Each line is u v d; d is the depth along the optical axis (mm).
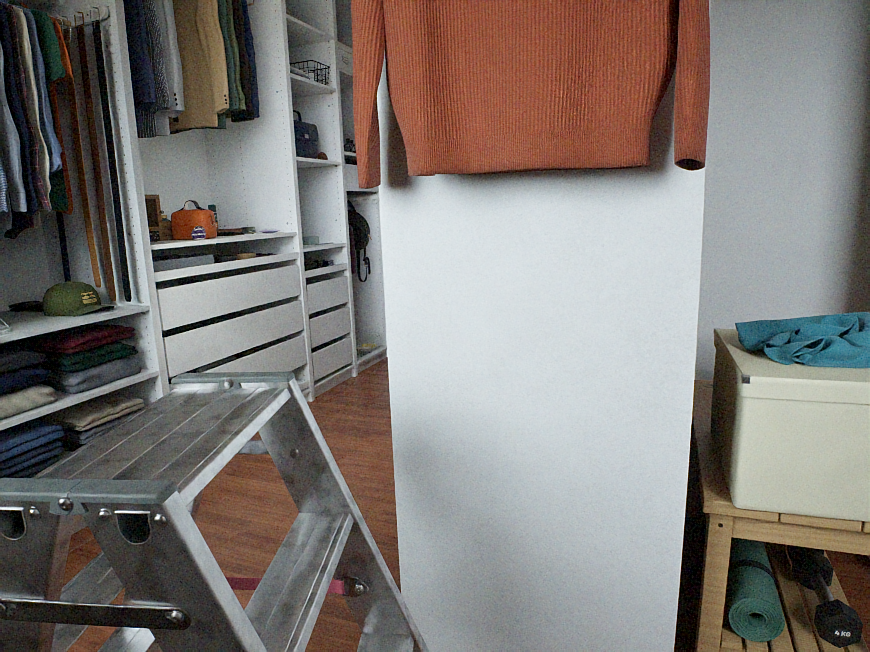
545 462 1093
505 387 1093
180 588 554
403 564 1267
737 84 1673
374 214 3914
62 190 1890
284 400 892
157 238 2398
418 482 1208
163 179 2849
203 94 2553
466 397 1127
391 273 1133
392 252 1123
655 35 789
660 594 1060
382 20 925
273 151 2956
